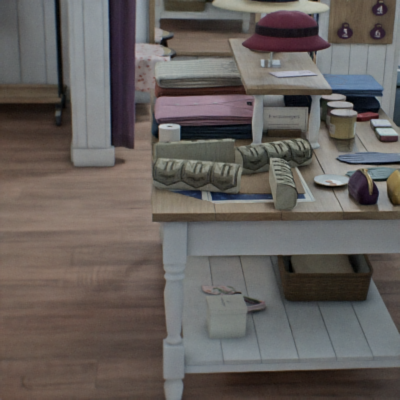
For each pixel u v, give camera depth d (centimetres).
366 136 356.9
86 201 477.2
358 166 325.0
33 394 316.5
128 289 389.7
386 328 331.4
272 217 284.6
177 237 286.9
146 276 401.4
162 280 398.4
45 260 412.2
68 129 585.9
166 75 369.4
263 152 311.9
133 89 518.9
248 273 367.9
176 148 314.4
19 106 628.2
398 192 291.3
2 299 377.6
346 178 309.1
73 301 378.3
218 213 282.1
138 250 425.3
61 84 604.7
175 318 298.6
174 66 382.6
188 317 333.5
